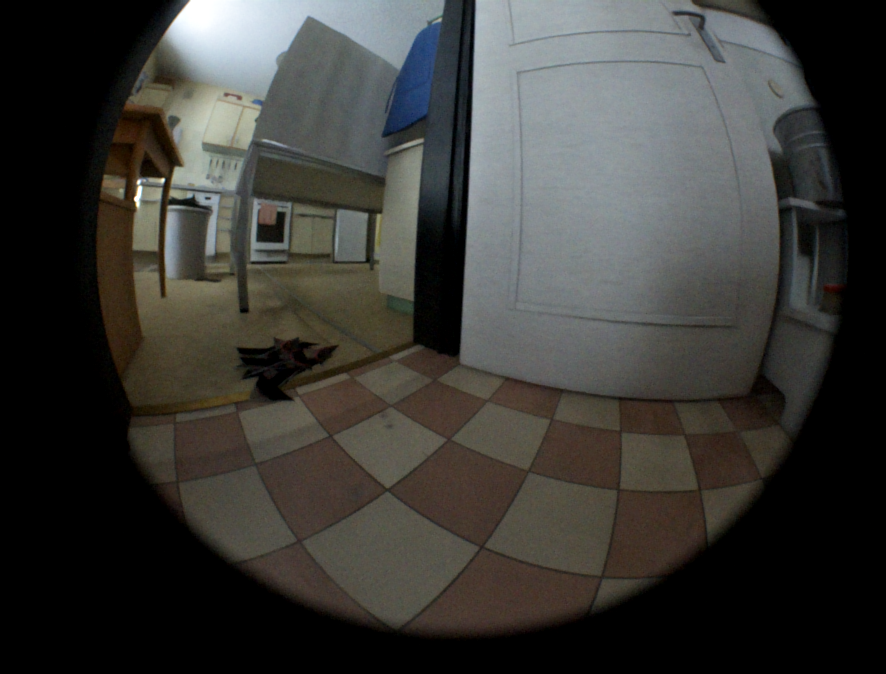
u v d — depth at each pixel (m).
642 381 0.355
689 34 0.218
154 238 0.966
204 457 0.095
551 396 0.442
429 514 0.157
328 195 1.864
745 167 0.217
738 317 0.232
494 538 0.119
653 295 0.364
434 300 0.704
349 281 1.841
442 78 0.712
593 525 0.107
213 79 1.318
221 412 0.202
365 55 1.067
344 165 1.126
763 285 0.194
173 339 0.303
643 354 0.364
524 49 0.505
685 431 0.202
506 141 0.545
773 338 0.156
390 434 0.311
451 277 0.670
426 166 0.735
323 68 0.864
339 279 1.888
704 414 0.215
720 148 0.255
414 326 0.751
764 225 0.194
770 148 0.197
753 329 0.200
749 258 0.225
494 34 0.554
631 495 0.131
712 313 0.278
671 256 0.344
